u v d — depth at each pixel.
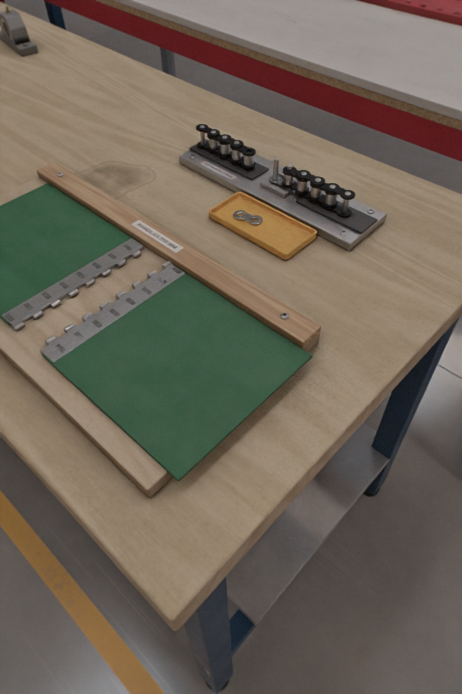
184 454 0.488
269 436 0.524
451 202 0.780
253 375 0.548
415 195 0.793
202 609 0.618
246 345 0.575
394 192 0.800
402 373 0.595
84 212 0.743
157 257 0.682
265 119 0.960
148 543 0.456
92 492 0.488
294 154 0.878
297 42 1.062
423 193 0.796
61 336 0.593
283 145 0.898
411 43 1.044
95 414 0.523
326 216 0.737
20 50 1.147
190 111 0.985
